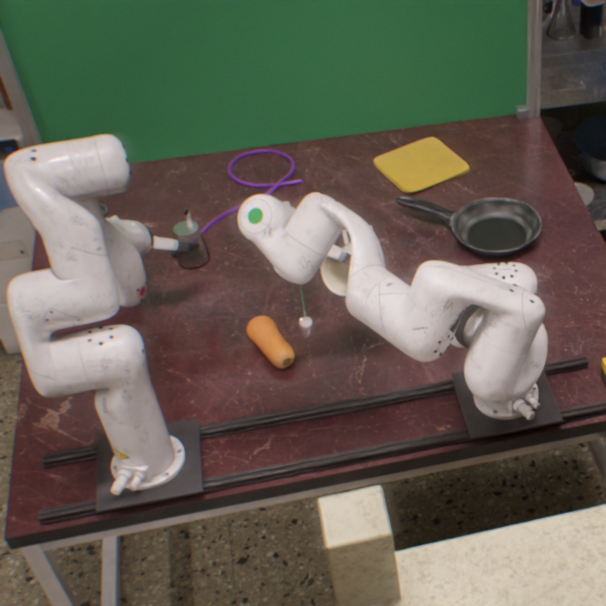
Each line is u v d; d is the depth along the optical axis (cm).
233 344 213.1
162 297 222.8
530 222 242.2
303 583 261.8
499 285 149.4
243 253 234.0
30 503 183.3
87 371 163.4
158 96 248.0
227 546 269.1
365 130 269.6
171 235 237.9
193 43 241.6
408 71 261.5
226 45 244.1
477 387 153.1
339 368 209.0
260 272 229.5
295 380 206.3
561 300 225.5
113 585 234.9
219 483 185.0
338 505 55.3
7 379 309.2
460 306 147.1
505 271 178.7
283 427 197.4
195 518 189.2
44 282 158.7
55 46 233.4
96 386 166.1
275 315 219.7
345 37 250.8
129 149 255.2
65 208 156.0
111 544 242.7
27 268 297.6
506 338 149.5
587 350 214.6
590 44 284.6
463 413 197.7
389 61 258.3
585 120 349.4
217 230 239.7
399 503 280.4
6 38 229.3
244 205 160.4
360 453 190.7
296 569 264.7
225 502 187.0
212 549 268.3
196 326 216.6
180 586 260.3
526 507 280.6
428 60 261.0
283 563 265.9
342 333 216.3
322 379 206.7
